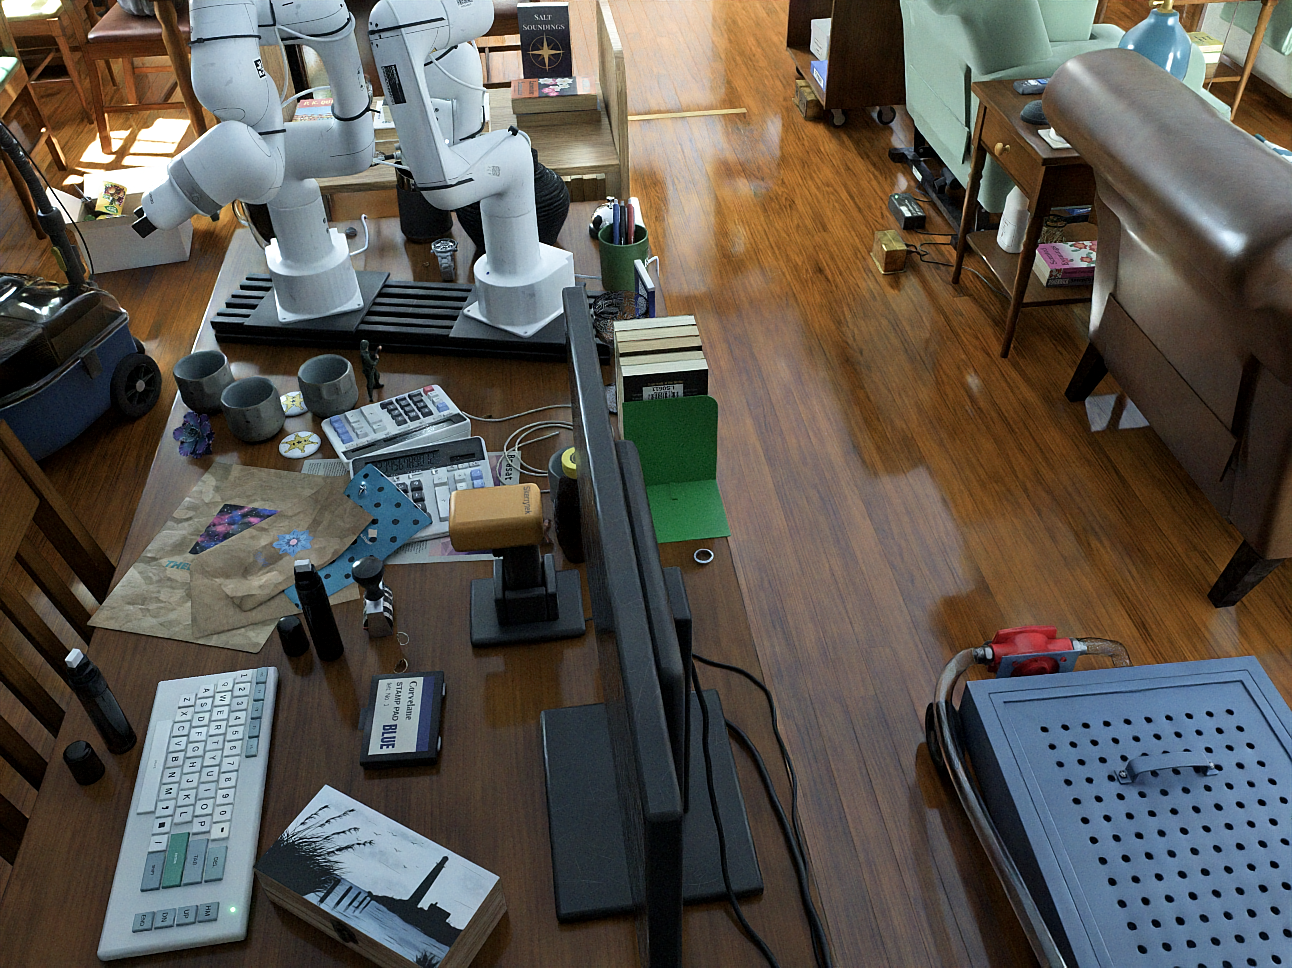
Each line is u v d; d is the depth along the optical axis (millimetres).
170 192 1279
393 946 893
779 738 1105
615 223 1760
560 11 2228
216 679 1164
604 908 959
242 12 1291
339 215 3081
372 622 1210
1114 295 2499
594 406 836
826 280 3276
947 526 2443
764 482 2572
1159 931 1536
